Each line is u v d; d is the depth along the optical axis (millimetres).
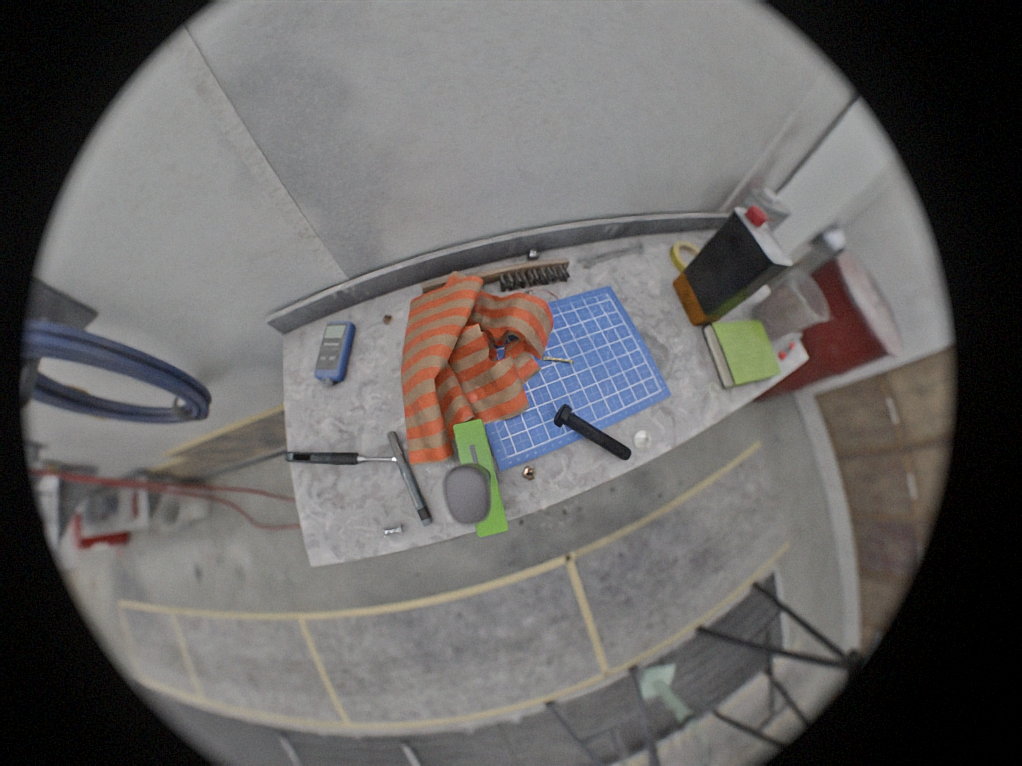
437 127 222
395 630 933
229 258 252
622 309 407
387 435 341
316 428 355
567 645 901
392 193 284
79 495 340
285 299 368
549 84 196
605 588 989
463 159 270
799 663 626
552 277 422
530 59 167
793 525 982
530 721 770
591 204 396
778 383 995
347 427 355
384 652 889
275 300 359
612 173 336
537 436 346
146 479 665
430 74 165
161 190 131
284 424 845
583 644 898
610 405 357
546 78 189
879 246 478
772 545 963
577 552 1053
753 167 325
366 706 765
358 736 682
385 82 159
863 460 755
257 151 162
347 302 406
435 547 1074
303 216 257
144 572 862
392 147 227
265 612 911
